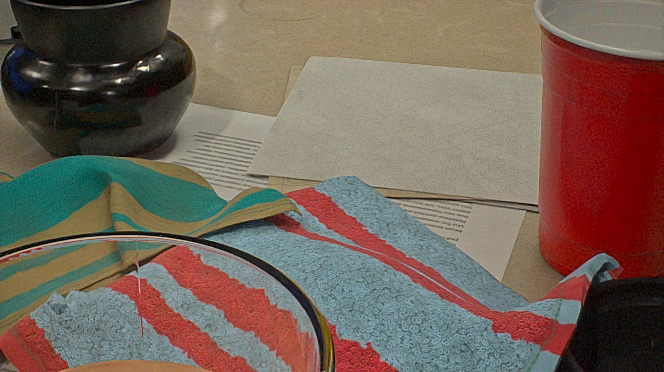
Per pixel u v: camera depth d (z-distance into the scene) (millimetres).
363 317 389
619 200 446
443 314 384
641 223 451
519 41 752
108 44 534
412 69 692
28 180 500
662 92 414
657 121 423
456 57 722
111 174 486
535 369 366
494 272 485
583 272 394
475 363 372
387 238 462
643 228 453
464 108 639
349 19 785
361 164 570
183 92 564
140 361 240
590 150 440
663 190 443
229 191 546
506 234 515
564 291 387
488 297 439
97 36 529
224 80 677
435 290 398
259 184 554
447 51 731
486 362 371
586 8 482
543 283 478
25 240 476
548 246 485
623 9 485
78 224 485
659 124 423
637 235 455
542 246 491
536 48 740
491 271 485
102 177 491
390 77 679
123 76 538
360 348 382
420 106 640
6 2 3165
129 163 514
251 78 681
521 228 521
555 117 450
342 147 588
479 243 507
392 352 379
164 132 571
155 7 541
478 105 644
